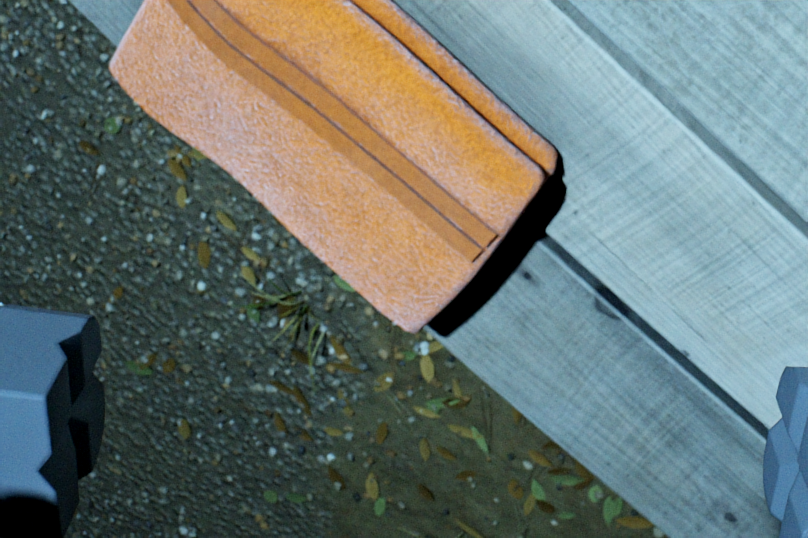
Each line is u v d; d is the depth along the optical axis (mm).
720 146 693
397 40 668
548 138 706
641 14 321
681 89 327
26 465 105
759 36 315
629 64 685
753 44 317
